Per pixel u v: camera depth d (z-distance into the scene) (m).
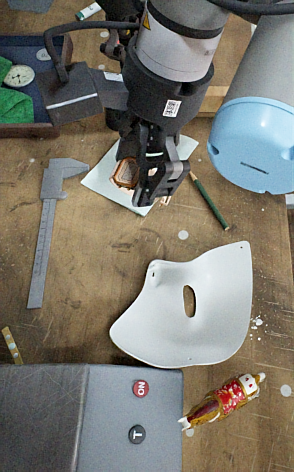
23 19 0.865
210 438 0.516
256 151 0.253
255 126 0.244
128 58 0.390
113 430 0.471
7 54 0.810
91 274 0.611
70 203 0.666
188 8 0.338
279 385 0.543
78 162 0.694
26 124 0.704
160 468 0.469
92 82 0.384
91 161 0.704
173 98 0.390
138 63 0.383
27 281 0.606
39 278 0.605
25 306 0.590
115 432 0.471
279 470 0.502
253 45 0.289
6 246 0.632
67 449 0.434
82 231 0.643
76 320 0.581
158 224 0.649
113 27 0.412
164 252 0.627
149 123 0.435
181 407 0.503
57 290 0.600
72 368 0.469
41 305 0.589
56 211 0.659
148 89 0.386
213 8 0.341
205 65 0.387
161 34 0.358
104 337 0.570
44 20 0.864
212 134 0.261
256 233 0.642
